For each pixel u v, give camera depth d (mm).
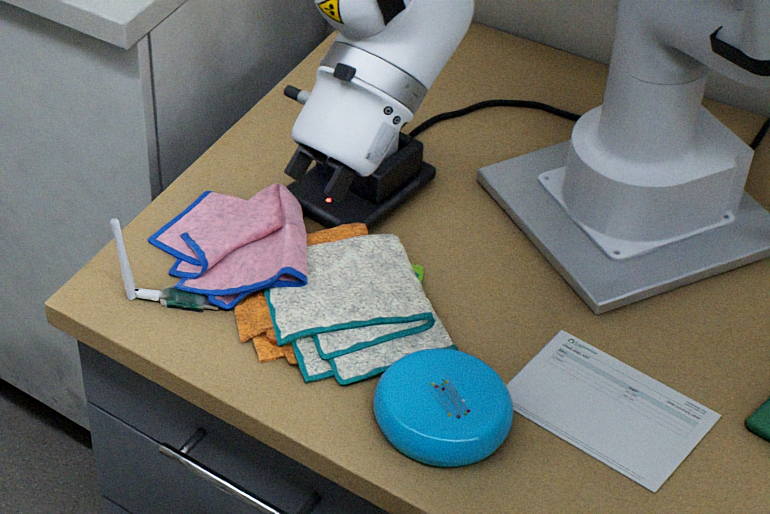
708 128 1320
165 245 1425
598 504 1146
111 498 1593
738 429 1181
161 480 1488
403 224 1407
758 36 1077
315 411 1253
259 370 1295
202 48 1583
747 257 1302
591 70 1541
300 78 1597
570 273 1312
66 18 1505
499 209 1405
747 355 1235
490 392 1202
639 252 1312
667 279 1290
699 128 1321
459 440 1172
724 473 1152
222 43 1612
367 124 1021
